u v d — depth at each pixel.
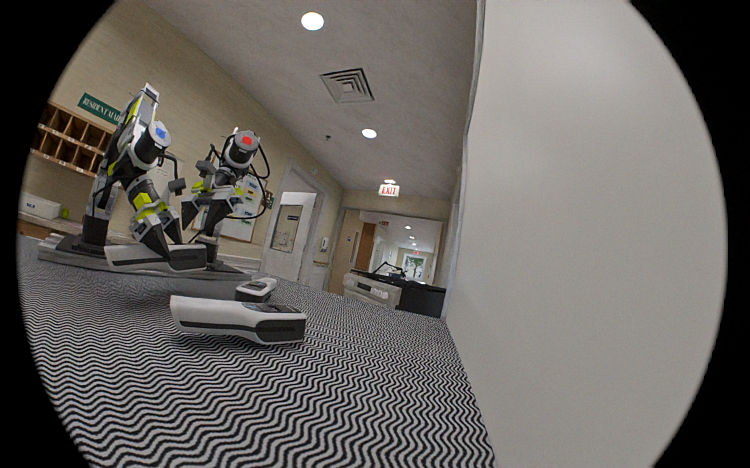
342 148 2.527
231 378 0.163
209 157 0.313
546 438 0.060
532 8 0.068
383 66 1.141
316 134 2.255
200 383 0.130
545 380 0.096
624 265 0.051
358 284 1.734
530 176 0.192
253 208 2.013
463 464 0.098
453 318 0.590
